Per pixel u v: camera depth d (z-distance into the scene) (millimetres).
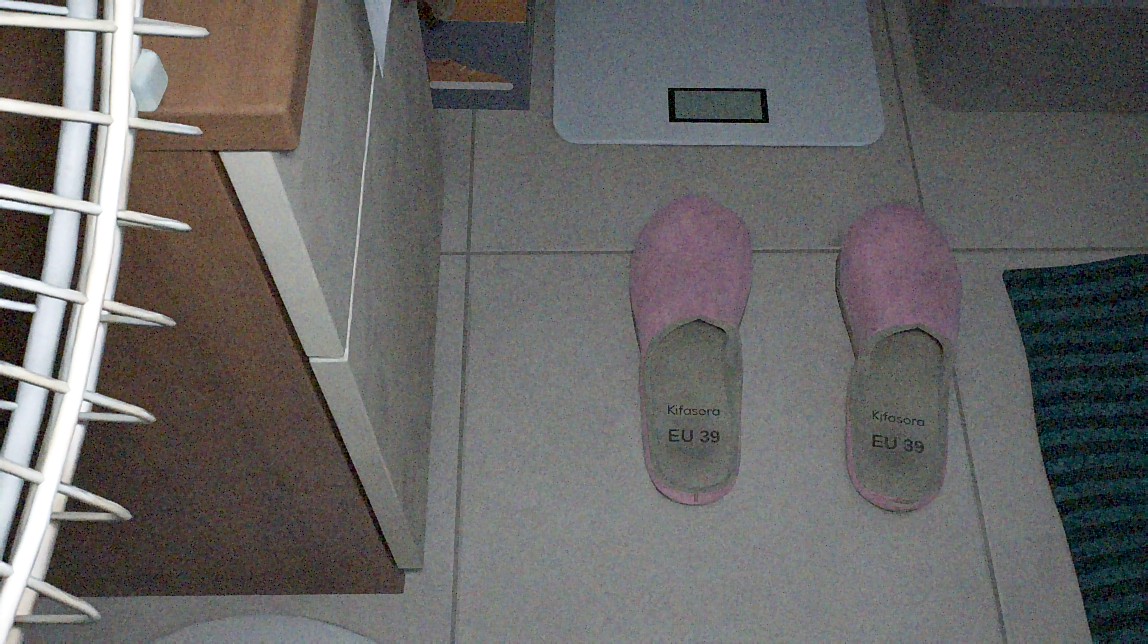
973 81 1065
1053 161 1042
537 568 855
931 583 851
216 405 558
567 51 1070
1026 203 1019
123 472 632
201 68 371
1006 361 942
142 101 228
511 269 982
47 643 825
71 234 227
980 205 1018
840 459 899
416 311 771
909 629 835
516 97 1051
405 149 724
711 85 1051
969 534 870
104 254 152
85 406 225
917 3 1136
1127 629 825
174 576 799
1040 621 838
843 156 1043
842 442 906
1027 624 837
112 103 151
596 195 1020
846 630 834
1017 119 1065
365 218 576
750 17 1093
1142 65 1058
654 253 925
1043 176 1034
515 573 853
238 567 783
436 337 949
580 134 1023
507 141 1049
